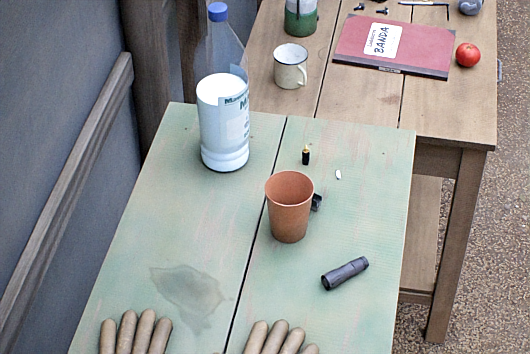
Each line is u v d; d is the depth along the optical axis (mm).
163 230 1475
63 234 1685
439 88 2238
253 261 1428
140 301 1371
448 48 2333
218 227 1480
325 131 1645
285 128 1652
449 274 2473
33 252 1452
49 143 1556
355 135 1638
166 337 1303
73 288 1772
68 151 1665
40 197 1545
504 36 3816
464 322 2752
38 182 1526
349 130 1647
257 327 1313
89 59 1688
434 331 2661
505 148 3312
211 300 1373
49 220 1503
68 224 1704
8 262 1442
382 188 1542
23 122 1439
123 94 1814
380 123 2143
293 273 1410
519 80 3600
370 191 1537
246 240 1459
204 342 1317
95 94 1754
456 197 2268
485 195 3140
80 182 1627
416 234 2720
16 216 1458
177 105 1700
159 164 1586
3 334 1354
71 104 1628
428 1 2502
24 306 1428
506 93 3541
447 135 2114
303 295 1379
